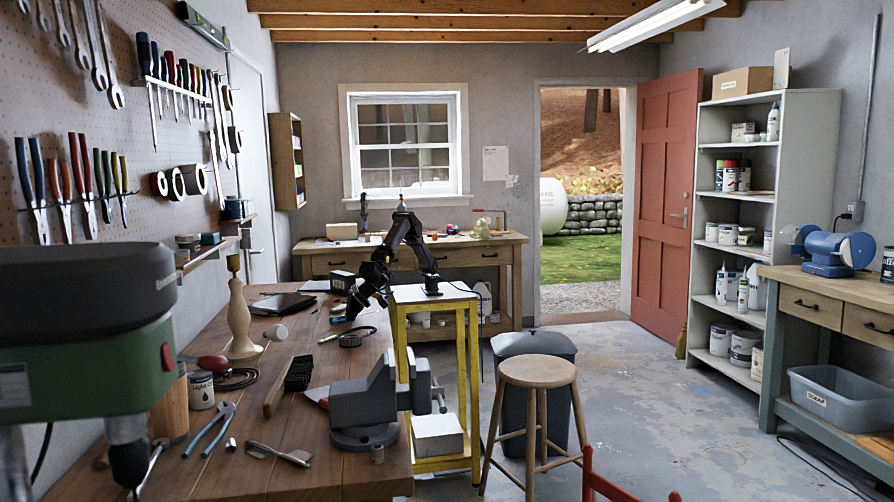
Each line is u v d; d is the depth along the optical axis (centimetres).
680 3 270.7
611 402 337.0
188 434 121.9
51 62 109.2
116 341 56.7
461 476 263.4
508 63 447.2
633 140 486.3
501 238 412.4
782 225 295.2
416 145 461.8
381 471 106.7
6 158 94.0
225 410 131.6
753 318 322.5
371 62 431.6
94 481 105.9
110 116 133.5
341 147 437.3
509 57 446.5
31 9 103.4
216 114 220.3
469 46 440.5
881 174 269.5
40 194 99.4
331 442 117.5
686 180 401.0
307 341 184.2
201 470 108.7
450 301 236.6
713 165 363.3
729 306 348.3
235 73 281.1
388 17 369.1
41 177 99.6
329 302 233.5
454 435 252.9
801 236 278.7
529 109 455.8
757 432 296.8
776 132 302.1
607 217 1020.1
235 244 261.7
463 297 237.5
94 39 121.5
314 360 166.6
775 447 281.5
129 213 141.4
